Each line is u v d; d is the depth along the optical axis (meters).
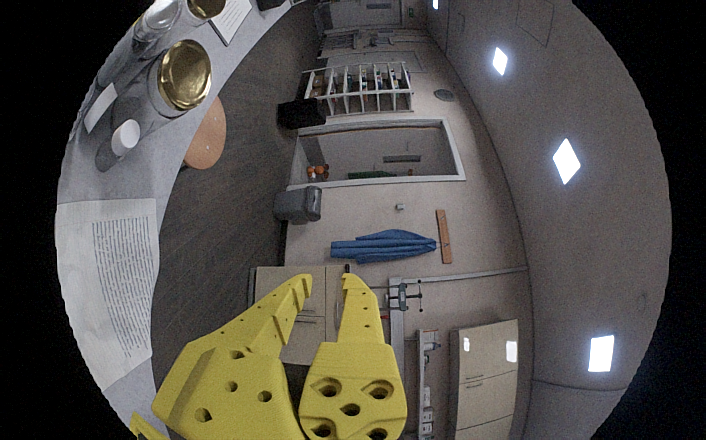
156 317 0.791
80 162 0.083
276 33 2.103
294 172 3.138
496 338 1.709
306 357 1.540
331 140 3.415
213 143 0.739
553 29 0.830
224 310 1.443
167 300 0.906
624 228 0.764
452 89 3.363
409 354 2.042
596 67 0.597
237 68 1.506
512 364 1.583
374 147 3.579
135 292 0.189
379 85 3.055
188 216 1.162
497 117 2.546
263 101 2.104
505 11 1.344
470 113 3.111
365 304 0.088
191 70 0.146
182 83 0.140
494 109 2.570
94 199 0.122
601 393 0.551
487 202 2.543
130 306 0.174
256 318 0.078
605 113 0.739
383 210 2.622
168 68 0.113
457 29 2.821
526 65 1.530
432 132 3.252
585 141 1.079
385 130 3.251
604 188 0.960
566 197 1.472
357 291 0.097
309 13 3.284
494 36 1.862
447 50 3.661
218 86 0.367
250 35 0.434
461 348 1.725
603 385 0.591
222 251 1.518
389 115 3.178
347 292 0.096
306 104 2.526
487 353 1.670
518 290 2.130
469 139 2.910
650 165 0.385
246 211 1.898
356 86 3.537
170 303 0.925
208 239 1.361
